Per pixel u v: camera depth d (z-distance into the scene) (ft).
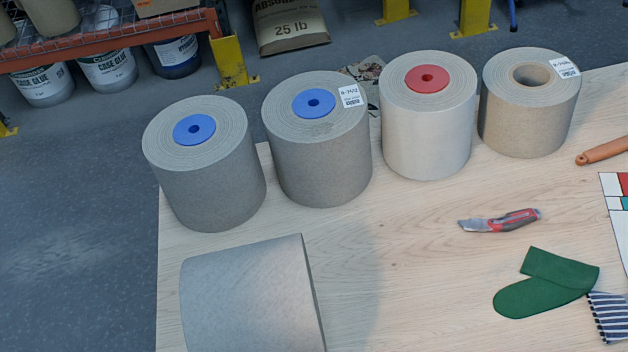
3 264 7.734
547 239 3.598
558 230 3.632
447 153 3.855
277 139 3.631
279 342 2.805
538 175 3.948
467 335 3.250
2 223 8.248
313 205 4.005
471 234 3.700
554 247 3.553
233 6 11.391
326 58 9.830
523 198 3.835
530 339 3.186
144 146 3.704
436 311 3.374
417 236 3.746
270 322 2.785
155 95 9.785
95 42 8.883
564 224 3.655
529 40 9.406
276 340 2.800
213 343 2.782
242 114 3.785
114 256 7.564
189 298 2.832
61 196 8.453
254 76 9.657
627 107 4.263
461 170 4.072
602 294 3.245
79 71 10.583
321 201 3.955
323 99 3.753
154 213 7.977
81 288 7.291
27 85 9.551
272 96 3.868
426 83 3.721
